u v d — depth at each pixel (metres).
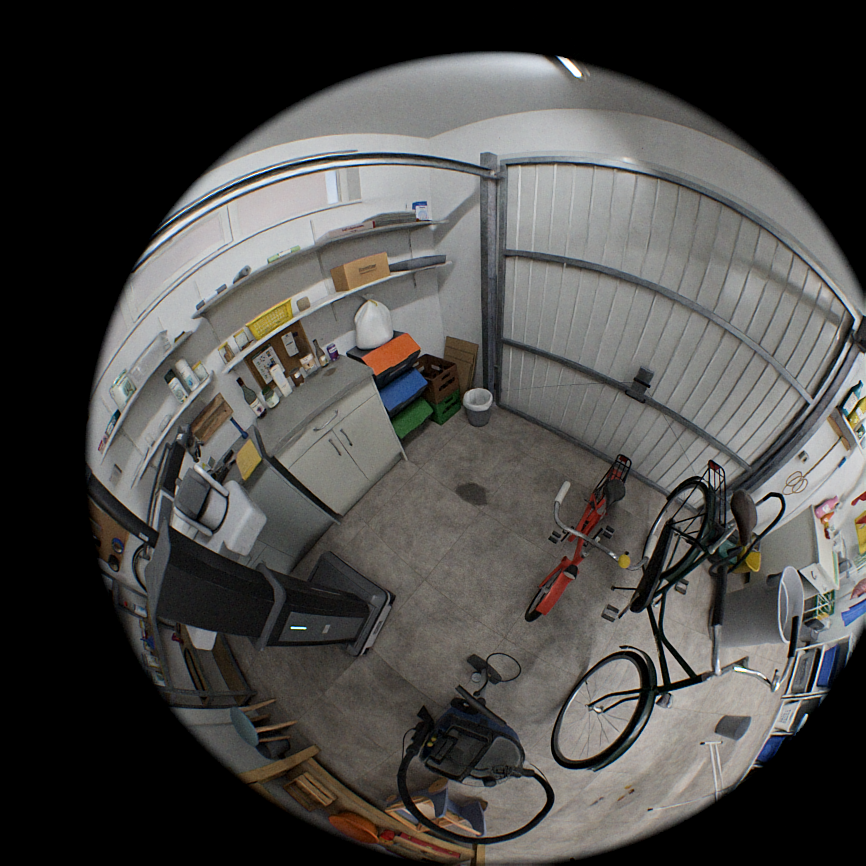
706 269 0.534
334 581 1.028
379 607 1.022
